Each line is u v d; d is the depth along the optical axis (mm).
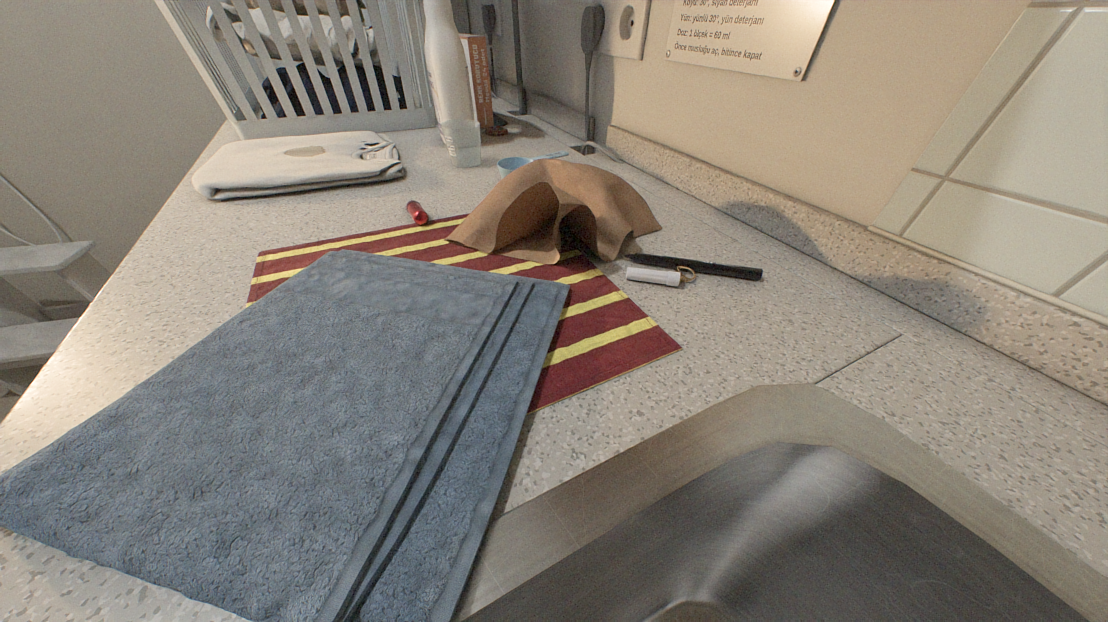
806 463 219
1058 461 206
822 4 312
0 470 188
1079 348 239
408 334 249
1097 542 175
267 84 618
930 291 297
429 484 177
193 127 1338
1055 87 222
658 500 183
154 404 203
